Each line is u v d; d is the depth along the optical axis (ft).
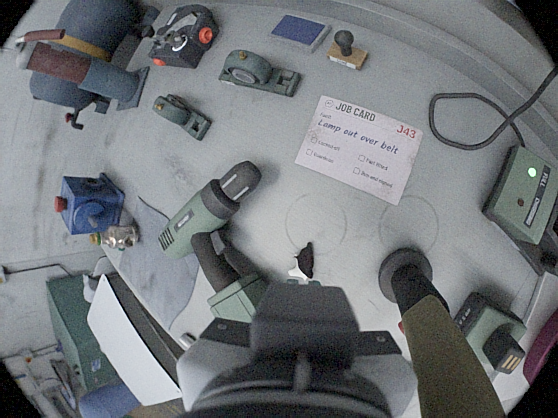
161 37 1.042
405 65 0.797
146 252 1.397
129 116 1.494
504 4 0.215
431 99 0.753
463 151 0.723
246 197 1.020
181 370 0.184
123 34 1.613
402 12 0.648
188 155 1.236
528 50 0.283
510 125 0.605
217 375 0.170
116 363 1.974
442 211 0.770
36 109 1.736
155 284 1.375
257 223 1.077
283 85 0.968
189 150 1.233
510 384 0.451
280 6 0.994
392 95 0.833
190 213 0.971
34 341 2.661
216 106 1.163
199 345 0.224
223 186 0.939
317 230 0.972
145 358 1.654
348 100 0.908
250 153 1.087
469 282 0.710
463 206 0.732
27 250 2.362
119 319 1.776
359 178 0.898
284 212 1.027
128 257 1.492
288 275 1.023
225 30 1.151
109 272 2.390
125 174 1.492
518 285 0.587
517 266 0.599
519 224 0.487
